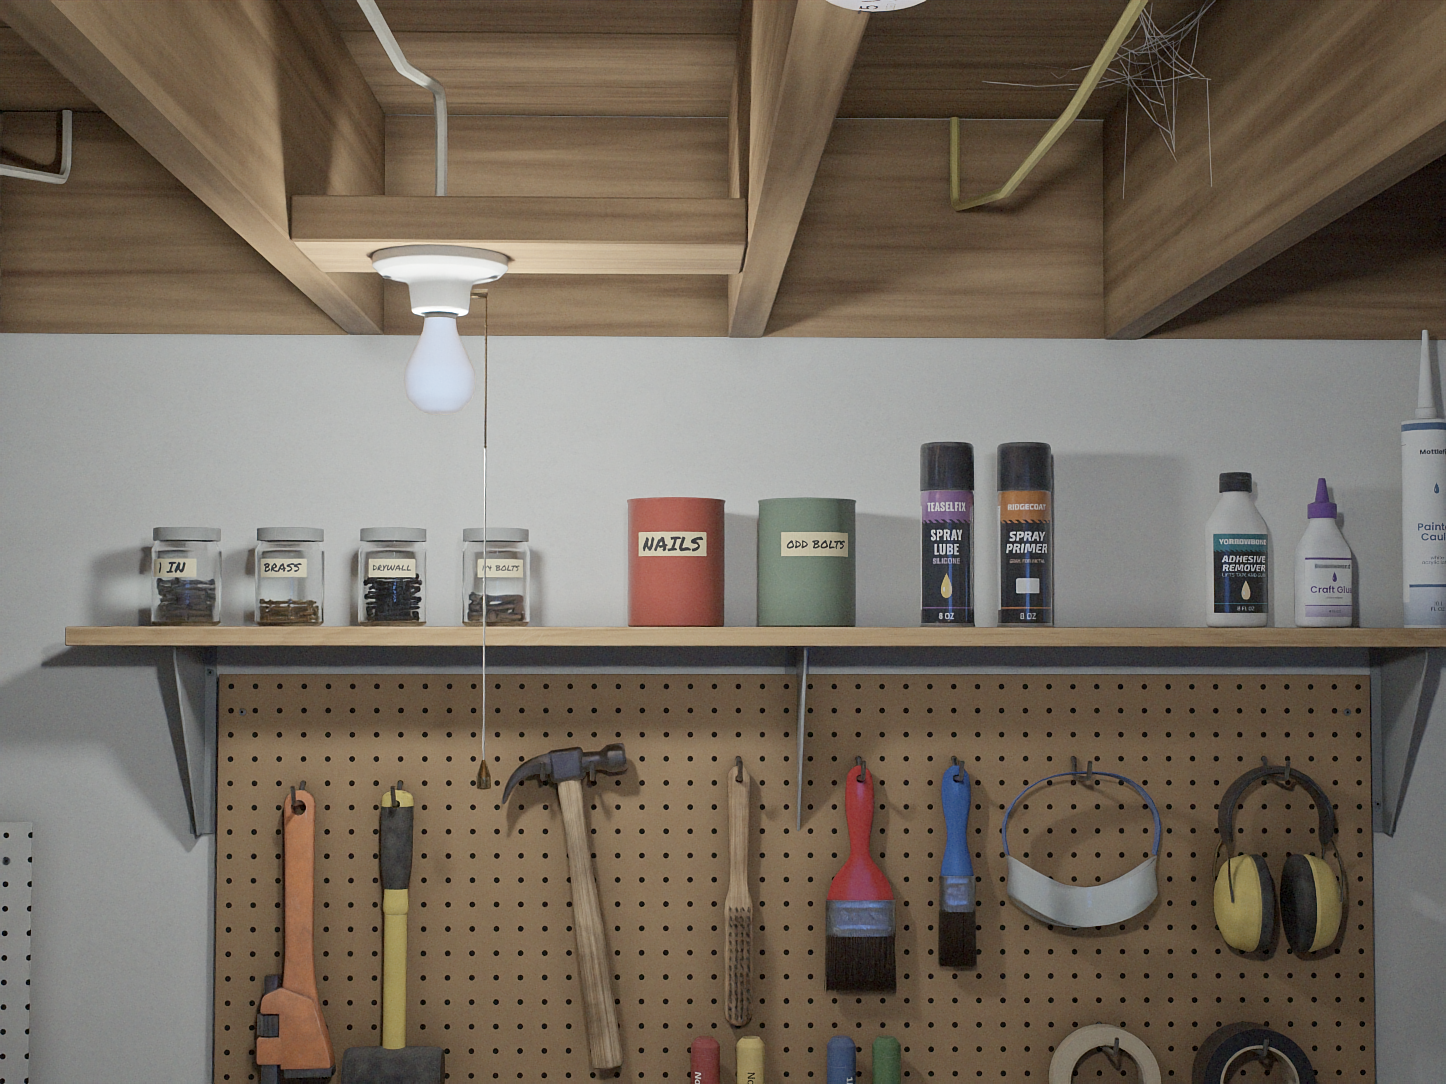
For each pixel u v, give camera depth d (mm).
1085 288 2123
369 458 2101
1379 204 2134
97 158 2102
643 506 1984
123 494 2093
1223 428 2125
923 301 2118
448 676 2070
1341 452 2127
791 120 1200
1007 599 2009
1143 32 1819
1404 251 2133
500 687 2071
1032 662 2110
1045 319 2121
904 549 2111
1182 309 1918
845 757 2077
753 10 1487
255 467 2098
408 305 2104
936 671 2107
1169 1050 2074
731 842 2048
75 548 2090
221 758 2061
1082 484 2119
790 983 2067
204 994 2075
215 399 2100
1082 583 2115
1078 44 1855
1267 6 1546
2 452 2092
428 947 2059
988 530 2114
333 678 2067
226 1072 2049
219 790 2060
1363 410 2129
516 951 2061
